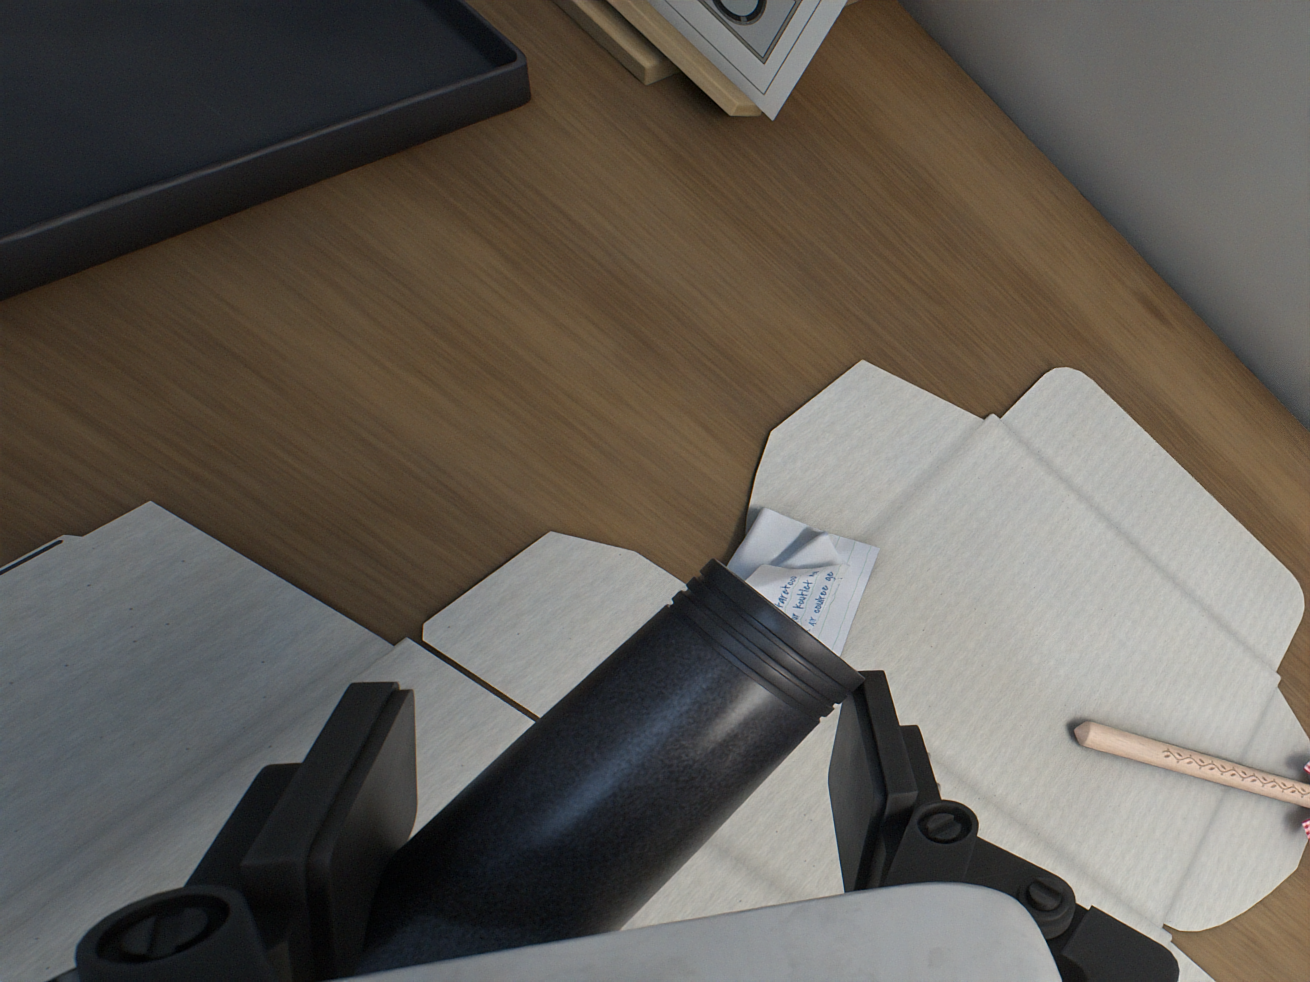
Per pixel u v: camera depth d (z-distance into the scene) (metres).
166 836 0.226
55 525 0.234
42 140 0.254
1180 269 0.538
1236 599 0.481
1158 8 0.423
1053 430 0.443
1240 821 0.434
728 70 0.374
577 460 0.313
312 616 0.256
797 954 0.094
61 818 0.217
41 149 0.253
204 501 0.253
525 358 0.314
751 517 0.340
